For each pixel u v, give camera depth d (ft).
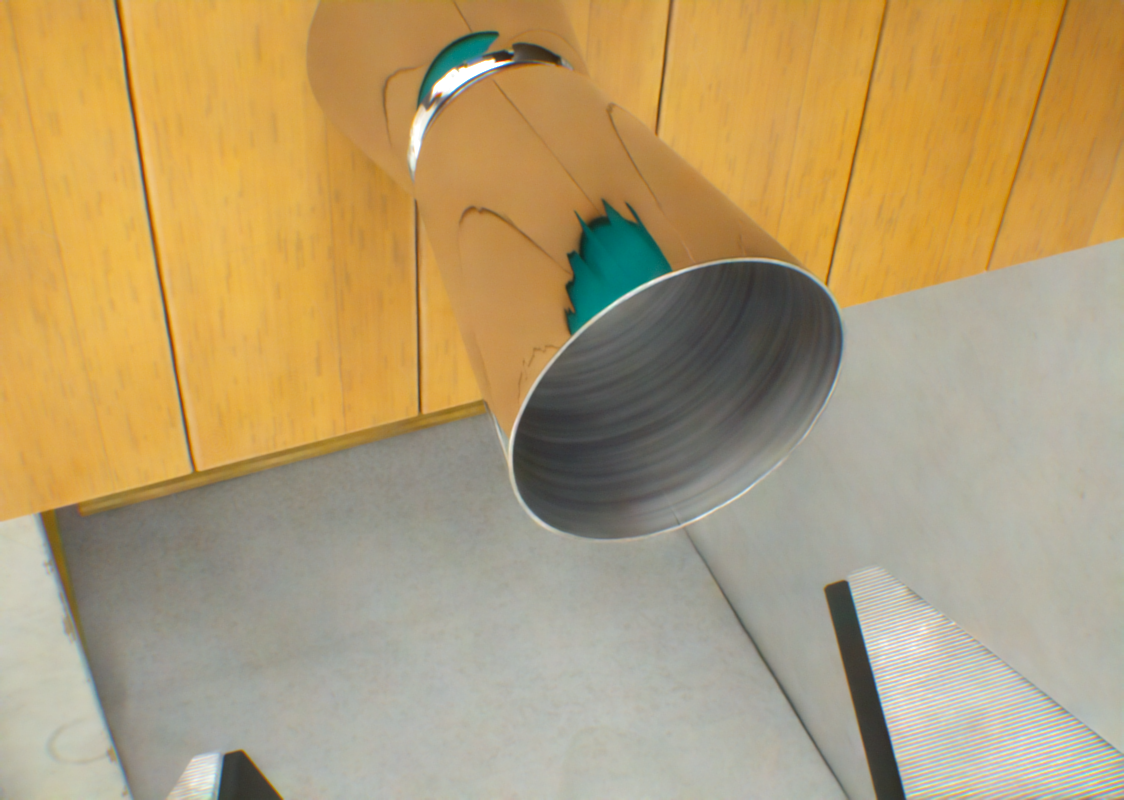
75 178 0.681
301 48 0.684
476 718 3.878
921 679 0.324
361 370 0.845
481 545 4.312
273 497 4.405
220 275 0.757
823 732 3.813
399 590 4.176
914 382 2.998
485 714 3.888
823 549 3.573
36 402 0.764
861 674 0.335
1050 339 2.529
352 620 4.091
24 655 2.752
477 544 4.314
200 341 0.782
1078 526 2.574
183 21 0.648
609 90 0.775
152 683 3.897
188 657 3.967
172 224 0.723
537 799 3.707
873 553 3.336
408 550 4.284
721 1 0.763
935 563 3.084
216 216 0.730
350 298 0.804
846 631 0.347
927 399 2.966
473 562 4.264
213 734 3.793
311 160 0.731
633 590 4.217
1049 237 1.020
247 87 0.686
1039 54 0.886
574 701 3.932
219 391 0.812
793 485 3.649
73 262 0.713
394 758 3.774
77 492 0.820
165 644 3.993
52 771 3.036
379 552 4.273
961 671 0.321
